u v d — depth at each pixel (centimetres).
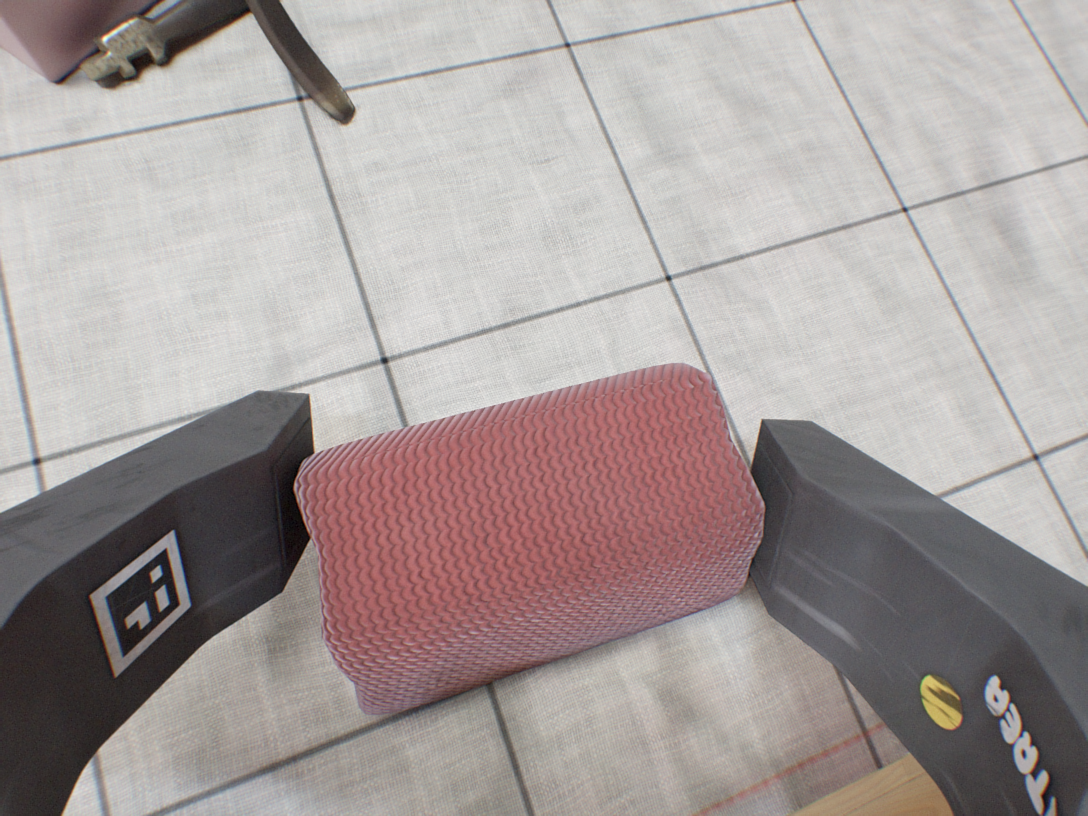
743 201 17.4
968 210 18.3
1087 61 20.4
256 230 15.4
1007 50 20.1
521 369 15.4
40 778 6.8
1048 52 20.3
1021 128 19.4
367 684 10.0
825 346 16.6
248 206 15.6
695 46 18.6
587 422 10.7
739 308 16.6
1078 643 6.9
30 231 14.7
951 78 19.5
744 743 13.8
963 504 15.9
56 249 14.7
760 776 13.7
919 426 16.3
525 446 10.5
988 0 20.6
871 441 16.1
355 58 17.0
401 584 9.6
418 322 15.3
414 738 13.1
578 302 16.0
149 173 15.4
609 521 10.2
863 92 18.9
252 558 9.8
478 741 13.2
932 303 17.3
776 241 17.2
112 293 14.6
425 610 9.6
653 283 16.4
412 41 17.4
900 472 15.9
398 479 10.1
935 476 16.0
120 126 15.7
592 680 13.8
